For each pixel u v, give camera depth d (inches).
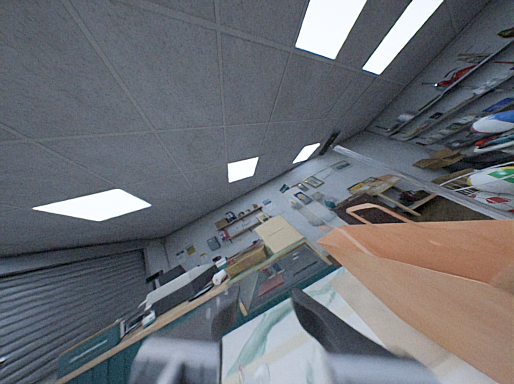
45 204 36.13
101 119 26.39
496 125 38.29
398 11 37.24
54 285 50.03
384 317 11.02
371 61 49.37
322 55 37.55
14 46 16.37
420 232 8.11
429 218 59.45
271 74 35.29
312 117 63.29
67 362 25.29
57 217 41.89
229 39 25.42
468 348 6.08
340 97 59.92
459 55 61.35
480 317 4.40
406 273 5.90
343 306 14.11
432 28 49.87
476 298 4.05
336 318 3.11
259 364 12.02
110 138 30.05
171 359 2.09
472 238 6.23
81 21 17.03
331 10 29.21
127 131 30.49
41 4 15.14
